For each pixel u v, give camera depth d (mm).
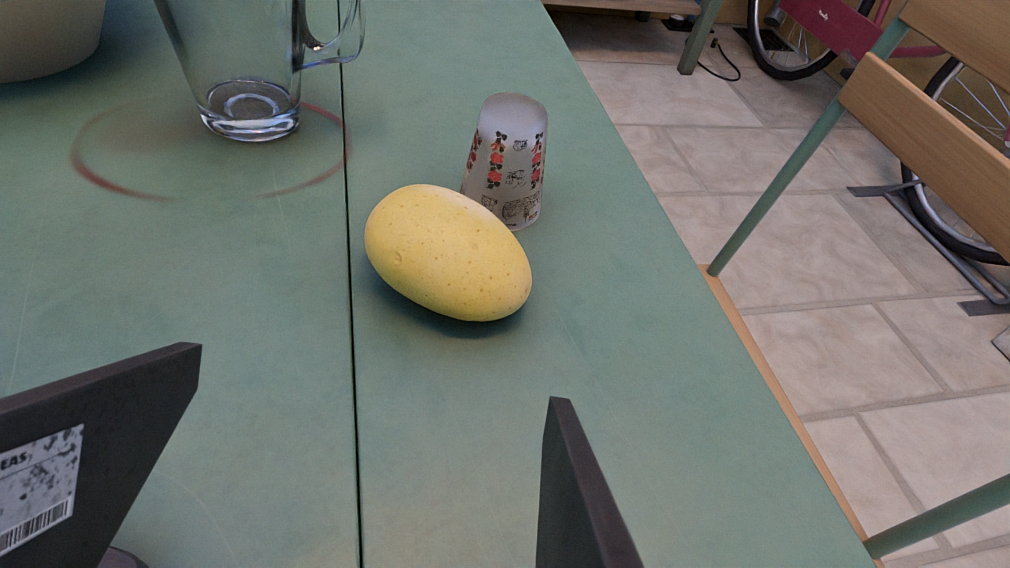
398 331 239
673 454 221
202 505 181
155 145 295
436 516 190
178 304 231
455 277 218
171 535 174
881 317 1432
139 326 221
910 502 1086
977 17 431
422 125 348
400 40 419
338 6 456
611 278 283
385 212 224
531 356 242
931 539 1036
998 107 1818
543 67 427
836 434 1161
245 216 271
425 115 356
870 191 1829
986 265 1660
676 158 1789
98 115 304
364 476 195
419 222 219
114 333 217
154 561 168
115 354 212
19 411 73
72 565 88
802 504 215
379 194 298
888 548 492
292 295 243
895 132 491
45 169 271
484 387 228
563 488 87
